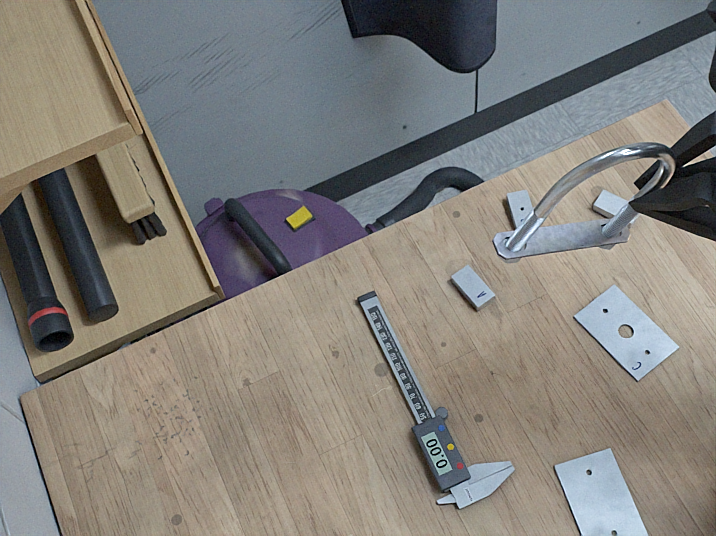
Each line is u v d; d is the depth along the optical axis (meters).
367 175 1.949
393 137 1.873
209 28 1.416
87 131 0.715
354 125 1.782
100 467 0.822
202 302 0.983
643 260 0.866
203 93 1.526
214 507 0.796
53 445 0.835
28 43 0.761
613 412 0.803
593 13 1.829
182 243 1.012
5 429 0.790
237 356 0.858
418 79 1.753
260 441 0.819
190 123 1.572
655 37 2.007
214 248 1.449
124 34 1.352
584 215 0.893
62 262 1.015
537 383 0.821
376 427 0.816
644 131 0.930
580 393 0.813
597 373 0.820
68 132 0.716
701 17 2.024
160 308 0.978
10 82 0.744
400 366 0.833
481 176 1.980
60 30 0.764
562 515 0.768
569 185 0.581
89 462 0.825
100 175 1.063
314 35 1.530
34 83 0.741
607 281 0.859
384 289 0.876
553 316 0.848
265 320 0.872
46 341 0.964
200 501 0.800
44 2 0.780
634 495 0.770
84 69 0.743
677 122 0.931
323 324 0.865
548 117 2.033
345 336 0.858
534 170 0.921
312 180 1.871
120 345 0.981
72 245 0.986
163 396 0.847
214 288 0.984
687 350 0.822
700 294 0.845
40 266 0.981
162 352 0.867
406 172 2.001
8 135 0.720
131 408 0.844
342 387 0.835
